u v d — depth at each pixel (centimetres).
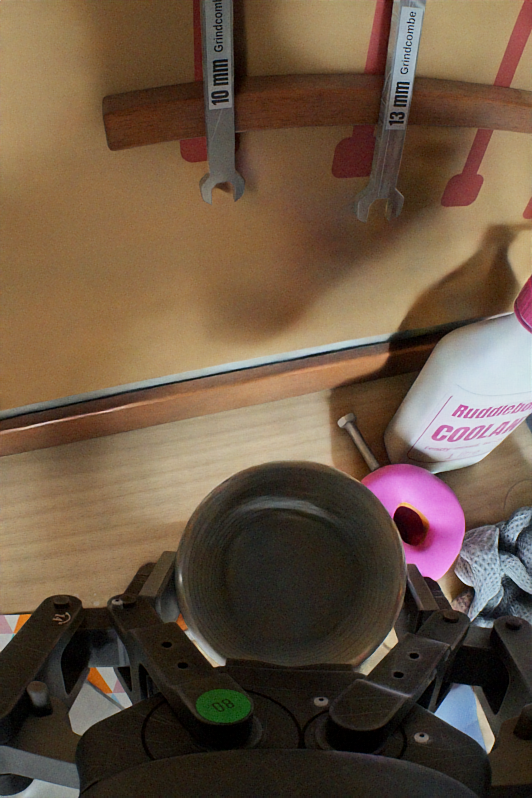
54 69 17.9
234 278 34.2
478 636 12.4
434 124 23.1
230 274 33.8
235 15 17.8
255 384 47.2
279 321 40.0
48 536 44.0
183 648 10.6
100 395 45.6
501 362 32.1
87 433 47.4
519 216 34.5
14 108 18.9
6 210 24.0
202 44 17.0
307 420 50.6
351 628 19.0
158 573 15.6
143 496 46.3
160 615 14.1
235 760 5.1
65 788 32.1
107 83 19.4
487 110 22.4
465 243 36.3
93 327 34.8
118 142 20.4
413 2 16.4
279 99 20.3
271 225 30.6
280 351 44.0
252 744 8.1
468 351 33.4
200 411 49.2
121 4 16.0
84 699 36.7
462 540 40.4
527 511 41.8
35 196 23.9
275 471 17.3
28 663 9.9
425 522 39.8
